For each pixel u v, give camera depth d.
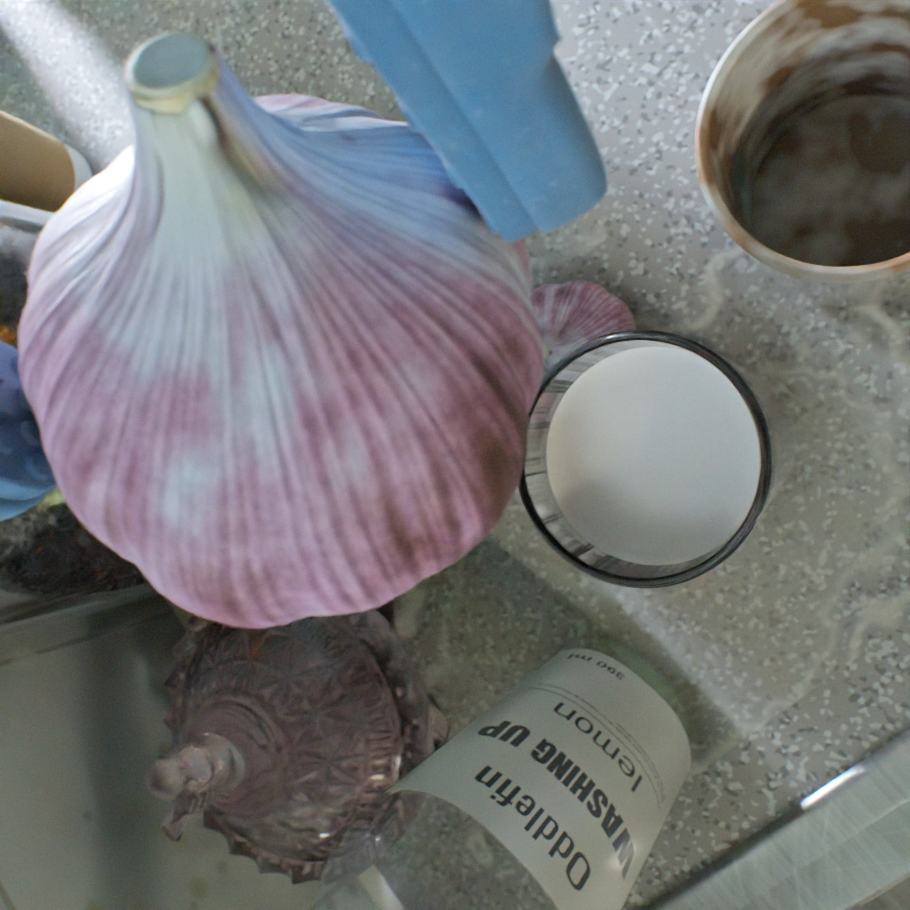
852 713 0.328
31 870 0.311
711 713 0.349
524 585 0.379
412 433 0.078
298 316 0.075
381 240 0.078
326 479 0.076
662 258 0.350
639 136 0.352
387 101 0.396
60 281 0.082
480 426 0.081
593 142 0.076
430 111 0.064
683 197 0.346
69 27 0.472
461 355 0.080
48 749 0.348
